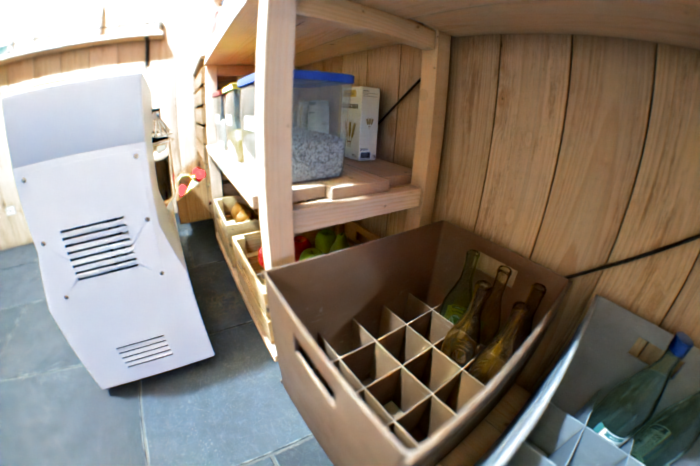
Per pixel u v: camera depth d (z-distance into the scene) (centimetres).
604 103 28.0
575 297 36.8
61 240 31.3
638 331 25.9
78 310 35.6
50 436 26.9
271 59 30.9
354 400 20.4
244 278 68.5
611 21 19.6
